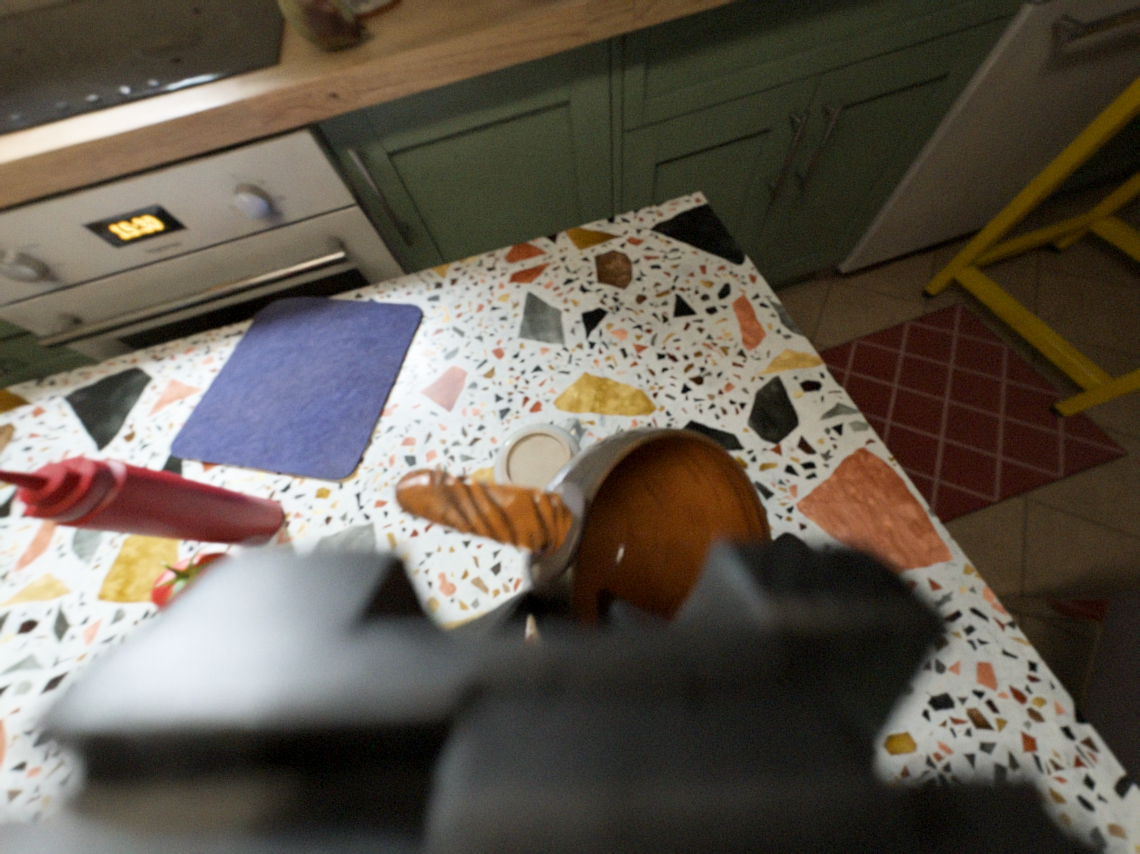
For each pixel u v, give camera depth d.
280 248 0.622
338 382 0.493
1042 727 0.284
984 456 1.046
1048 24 0.723
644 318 0.493
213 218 0.558
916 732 0.290
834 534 0.356
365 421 0.462
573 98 0.600
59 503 0.263
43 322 0.612
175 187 0.514
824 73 0.688
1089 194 1.426
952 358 1.185
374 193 0.594
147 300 0.630
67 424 0.514
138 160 0.482
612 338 0.484
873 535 0.352
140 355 0.559
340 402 0.478
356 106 0.500
